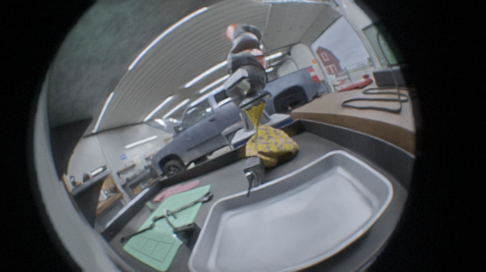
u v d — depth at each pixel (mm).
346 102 202
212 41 2871
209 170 509
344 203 80
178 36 2035
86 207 228
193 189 407
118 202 960
